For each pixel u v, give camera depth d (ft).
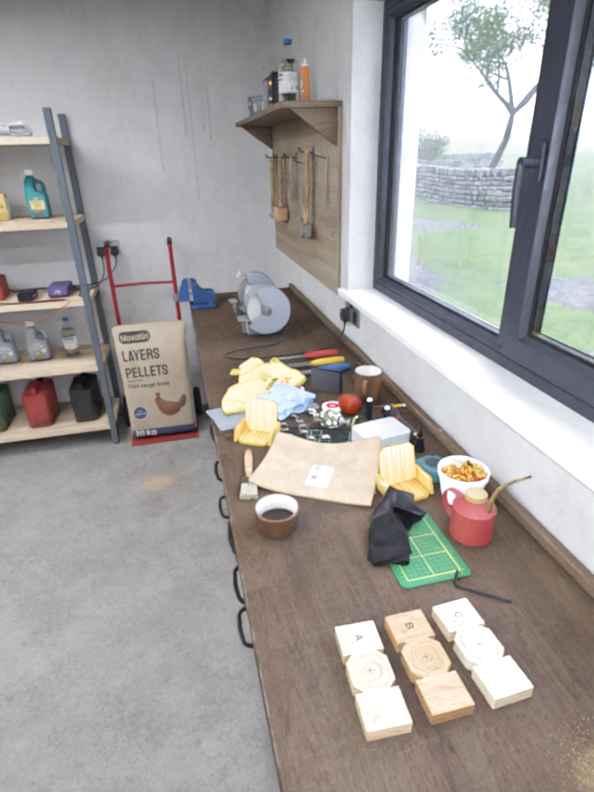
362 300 5.939
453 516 3.169
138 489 8.803
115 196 9.583
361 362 5.945
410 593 2.820
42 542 7.640
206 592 6.682
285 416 4.719
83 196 9.460
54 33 8.374
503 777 1.983
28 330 9.521
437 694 2.225
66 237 9.681
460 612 2.615
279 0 7.901
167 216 9.940
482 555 3.070
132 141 9.274
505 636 2.556
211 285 10.702
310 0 6.446
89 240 9.746
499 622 2.633
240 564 3.054
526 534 3.227
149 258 10.188
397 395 5.045
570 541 3.020
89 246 9.729
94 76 8.739
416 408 4.688
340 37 5.604
